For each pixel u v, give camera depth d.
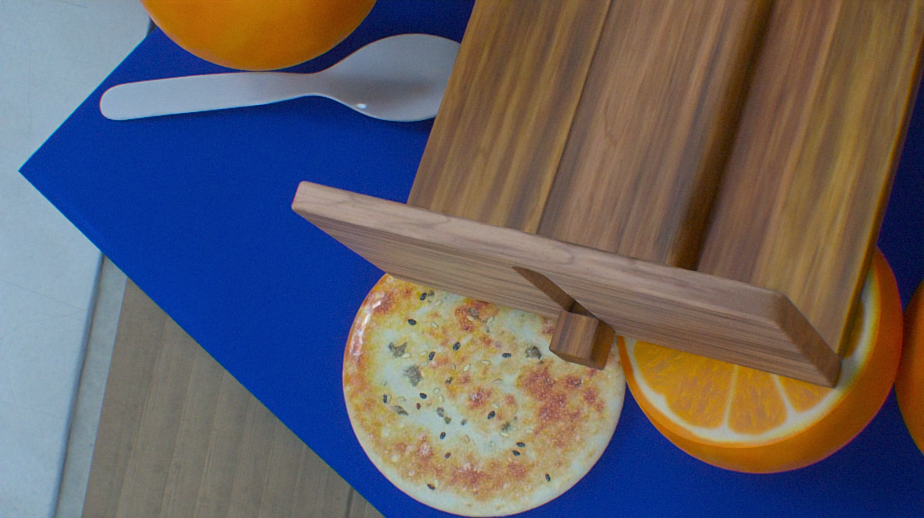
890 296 0.623
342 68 0.712
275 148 0.718
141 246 0.712
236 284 0.708
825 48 0.640
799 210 0.627
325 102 0.721
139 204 0.716
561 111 0.672
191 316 0.707
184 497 0.704
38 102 0.728
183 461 0.706
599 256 0.568
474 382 0.687
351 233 0.625
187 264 0.710
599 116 0.651
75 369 0.710
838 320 0.611
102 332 0.716
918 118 0.723
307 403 0.700
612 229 0.637
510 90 0.683
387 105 0.711
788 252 0.624
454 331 0.690
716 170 0.637
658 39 0.651
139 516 0.702
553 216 0.647
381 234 0.608
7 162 0.724
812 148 0.631
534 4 0.689
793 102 0.639
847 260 0.615
